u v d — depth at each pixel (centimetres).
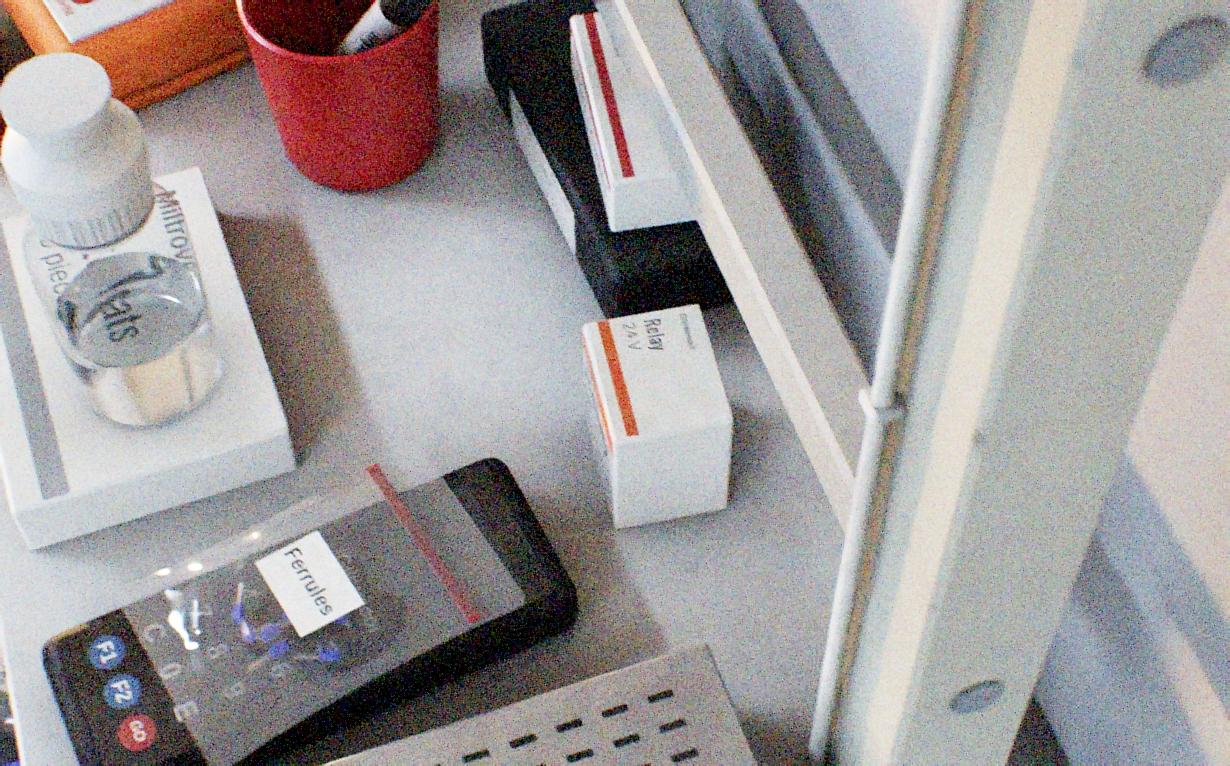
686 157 60.2
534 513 66.7
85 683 60.4
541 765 56.7
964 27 33.6
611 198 67.8
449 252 73.5
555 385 69.9
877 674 51.2
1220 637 50.2
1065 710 62.4
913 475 43.8
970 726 51.8
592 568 65.4
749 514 66.6
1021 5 31.9
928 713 50.1
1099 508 43.7
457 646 61.3
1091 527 44.3
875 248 68.3
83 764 59.2
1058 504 42.8
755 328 57.7
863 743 54.5
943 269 38.6
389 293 72.4
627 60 64.4
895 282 39.6
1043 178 33.0
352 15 75.8
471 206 74.9
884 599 48.7
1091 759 61.4
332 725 61.0
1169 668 53.8
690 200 61.2
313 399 69.6
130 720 59.6
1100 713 59.6
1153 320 37.7
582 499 67.0
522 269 73.0
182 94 78.6
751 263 57.0
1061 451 40.9
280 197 75.3
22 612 64.7
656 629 64.0
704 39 82.4
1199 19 30.6
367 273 73.0
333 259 73.4
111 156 56.8
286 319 71.8
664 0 63.6
